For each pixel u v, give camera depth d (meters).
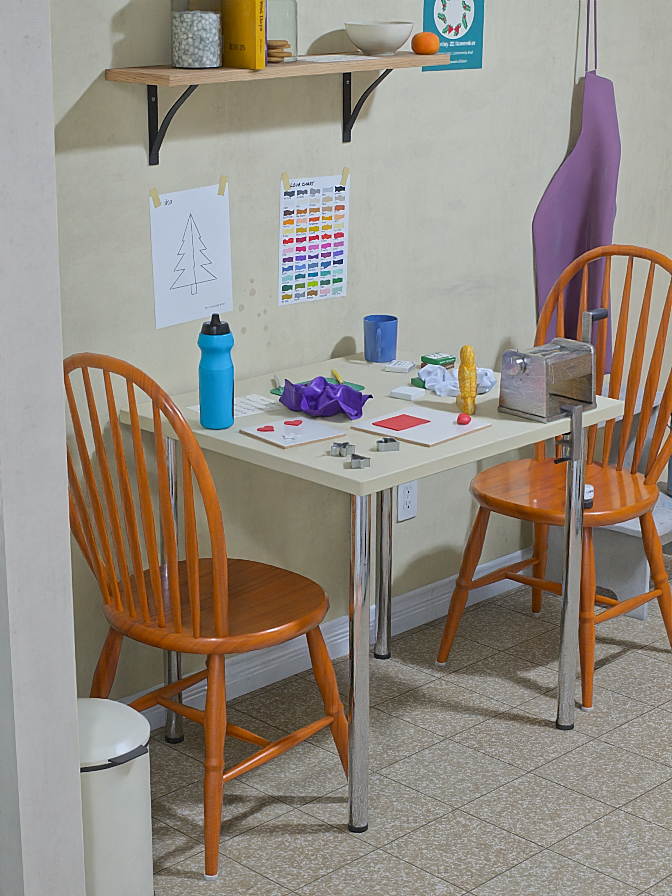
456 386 3.827
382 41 3.847
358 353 4.195
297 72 3.630
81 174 3.549
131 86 3.592
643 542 4.295
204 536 3.991
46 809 2.849
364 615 3.408
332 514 4.276
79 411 3.668
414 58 3.864
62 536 2.760
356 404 3.673
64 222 3.543
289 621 3.402
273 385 3.907
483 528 4.235
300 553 4.224
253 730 3.981
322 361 4.118
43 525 2.729
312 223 4.030
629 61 4.743
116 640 3.533
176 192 3.730
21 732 2.781
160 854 3.450
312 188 4.008
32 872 2.855
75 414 3.310
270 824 3.568
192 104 3.714
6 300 2.596
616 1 4.652
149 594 3.550
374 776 3.770
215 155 3.787
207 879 3.356
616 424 4.924
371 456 3.398
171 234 3.744
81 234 3.579
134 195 3.654
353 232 4.131
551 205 4.594
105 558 3.416
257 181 3.887
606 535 4.624
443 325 4.423
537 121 4.522
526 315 4.650
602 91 4.565
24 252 2.601
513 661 4.355
